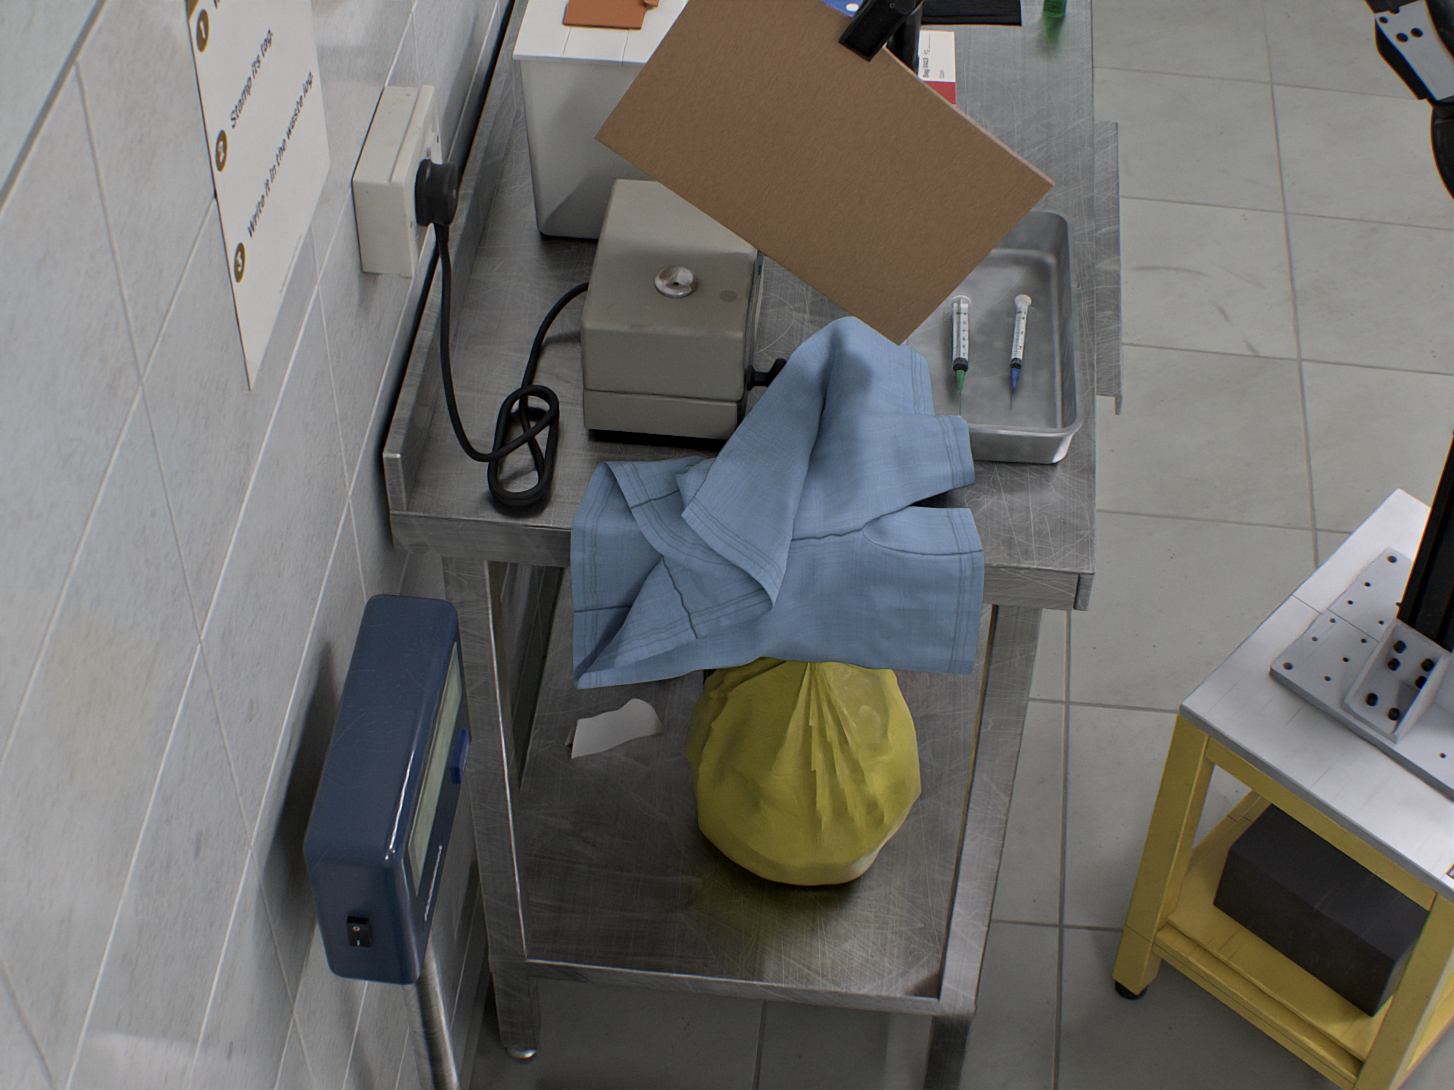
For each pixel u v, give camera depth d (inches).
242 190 52.50
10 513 39.93
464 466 71.42
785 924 89.46
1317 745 81.57
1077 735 105.39
